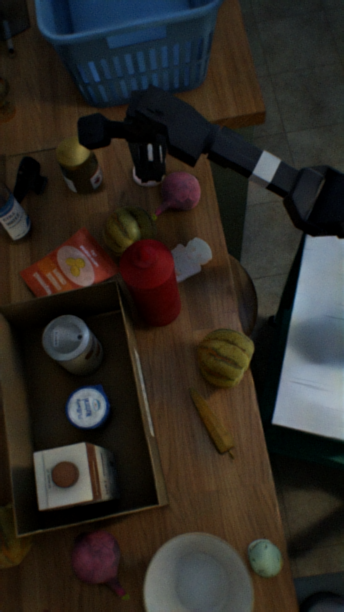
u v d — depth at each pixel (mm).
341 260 1073
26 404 855
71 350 797
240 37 1115
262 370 1784
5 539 735
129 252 748
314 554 1581
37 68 1138
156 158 849
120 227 884
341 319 1031
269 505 798
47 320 900
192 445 839
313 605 1489
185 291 930
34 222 1007
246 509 799
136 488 821
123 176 1024
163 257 739
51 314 879
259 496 804
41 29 890
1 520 742
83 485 644
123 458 838
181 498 813
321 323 1032
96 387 813
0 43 1173
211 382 821
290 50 2239
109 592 778
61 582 789
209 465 826
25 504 748
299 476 1659
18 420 799
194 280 935
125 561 790
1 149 1073
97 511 815
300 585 1554
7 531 736
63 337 805
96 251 965
